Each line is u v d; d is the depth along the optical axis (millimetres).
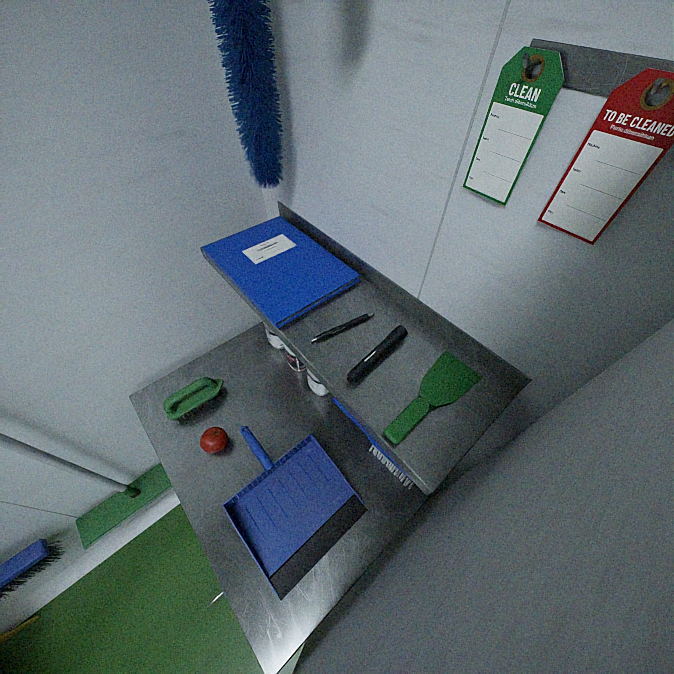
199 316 929
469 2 290
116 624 1198
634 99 237
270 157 557
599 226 294
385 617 308
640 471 133
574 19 246
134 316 790
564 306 369
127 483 1189
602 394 269
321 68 461
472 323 494
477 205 386
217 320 987
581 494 162
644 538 102
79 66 477
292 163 645
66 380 772
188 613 1224
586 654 87
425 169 416
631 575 95
